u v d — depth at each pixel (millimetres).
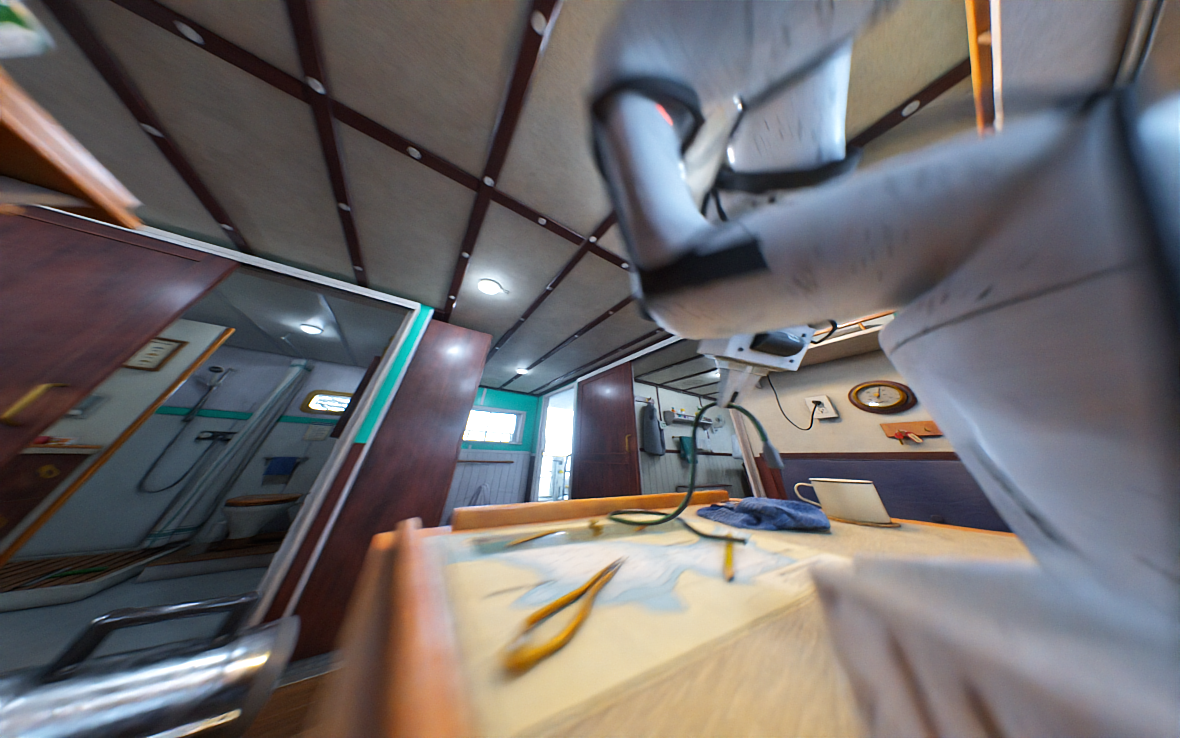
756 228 111
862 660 69
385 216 981
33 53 596
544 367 2555
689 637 137
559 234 1030
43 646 885
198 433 1937
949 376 81
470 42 565
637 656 123
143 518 1673
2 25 246
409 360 1367
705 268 117
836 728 92
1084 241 64
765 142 210
